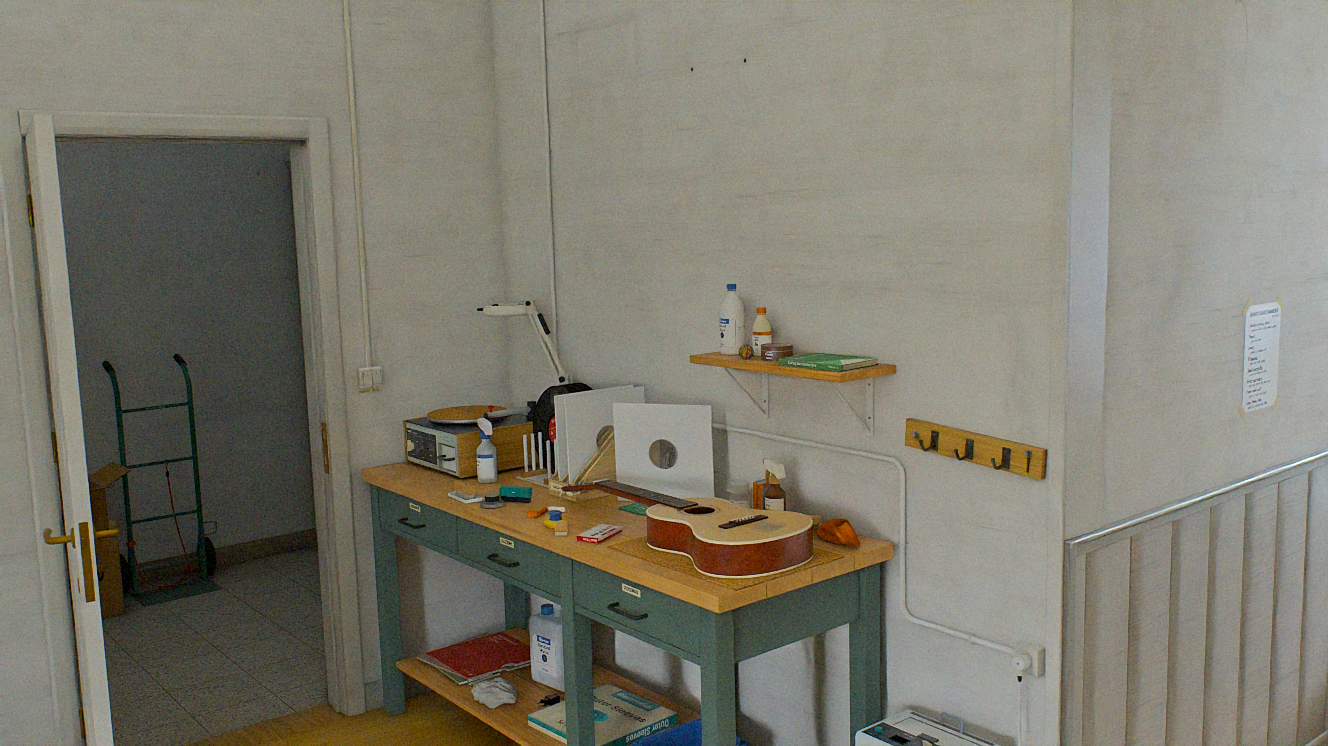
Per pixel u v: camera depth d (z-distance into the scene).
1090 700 2.866
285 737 4.114
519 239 4.410
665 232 3.740
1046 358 2.718
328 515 4.195
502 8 4.329
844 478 3.253
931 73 2.881
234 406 6.128
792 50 3.231
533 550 3.370
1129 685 2.978
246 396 6.163
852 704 3.177
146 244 5.786
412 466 4.210
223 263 6.028
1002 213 2.768
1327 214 3.491
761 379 3.469
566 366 4.259
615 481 3.455
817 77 3.170
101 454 5.743
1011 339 2.786
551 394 3.969
